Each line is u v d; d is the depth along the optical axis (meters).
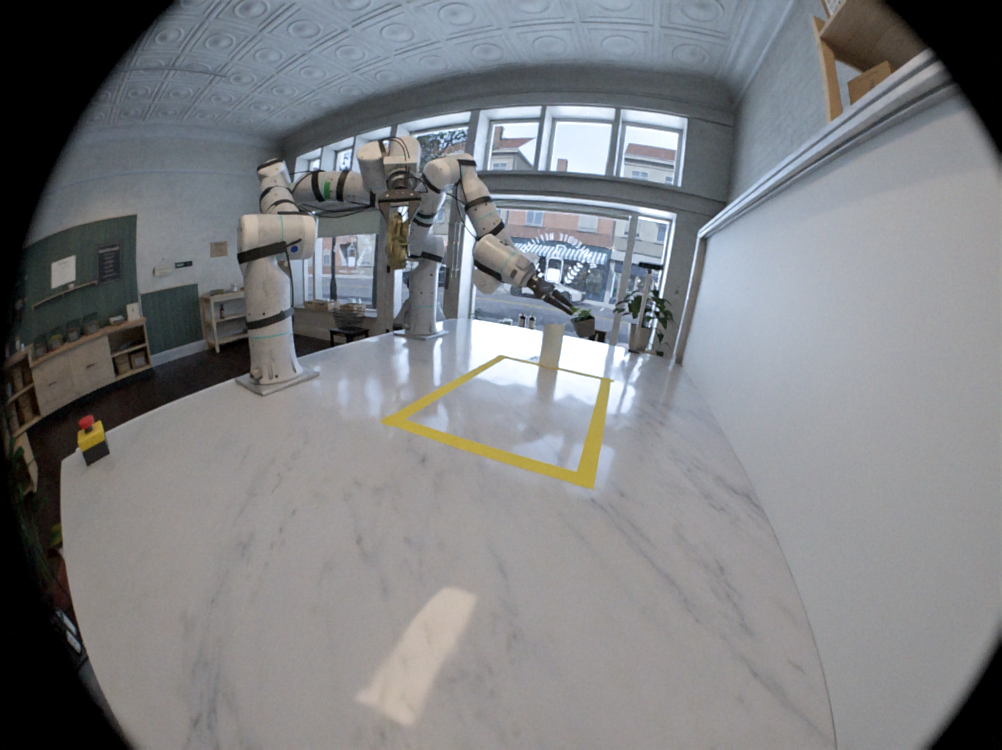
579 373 1.059
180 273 2.464
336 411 0.594
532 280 0.916
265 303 0.576
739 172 1.819
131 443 0.310
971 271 0.080
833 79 0.309
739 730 0.146
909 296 0.179
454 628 0.247
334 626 0.217
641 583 0.317
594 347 1.509
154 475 0.281
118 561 0.137
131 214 1.403
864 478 0.233
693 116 1.946
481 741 0.153
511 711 0.180
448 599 0.276
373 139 3.097
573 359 1.228
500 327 1.685
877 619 0.139
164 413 0.429
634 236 2.745
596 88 2.089
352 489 0.397
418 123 2.751
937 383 0.140
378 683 0.181
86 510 0.143
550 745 0.155
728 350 0.820
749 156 1.586
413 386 0.772
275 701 0.131
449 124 2.815
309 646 0.190
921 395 0.162
